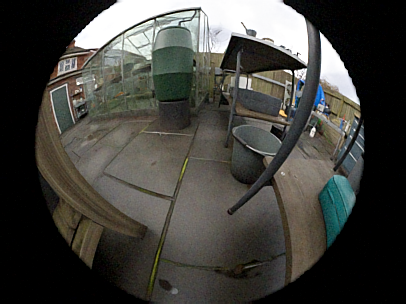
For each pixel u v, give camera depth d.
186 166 0.609
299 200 0.118
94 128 1.149
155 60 0.593
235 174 0.513
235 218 0.347
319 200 0.092
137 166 0.575
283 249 0.155
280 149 0.142
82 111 2.165
